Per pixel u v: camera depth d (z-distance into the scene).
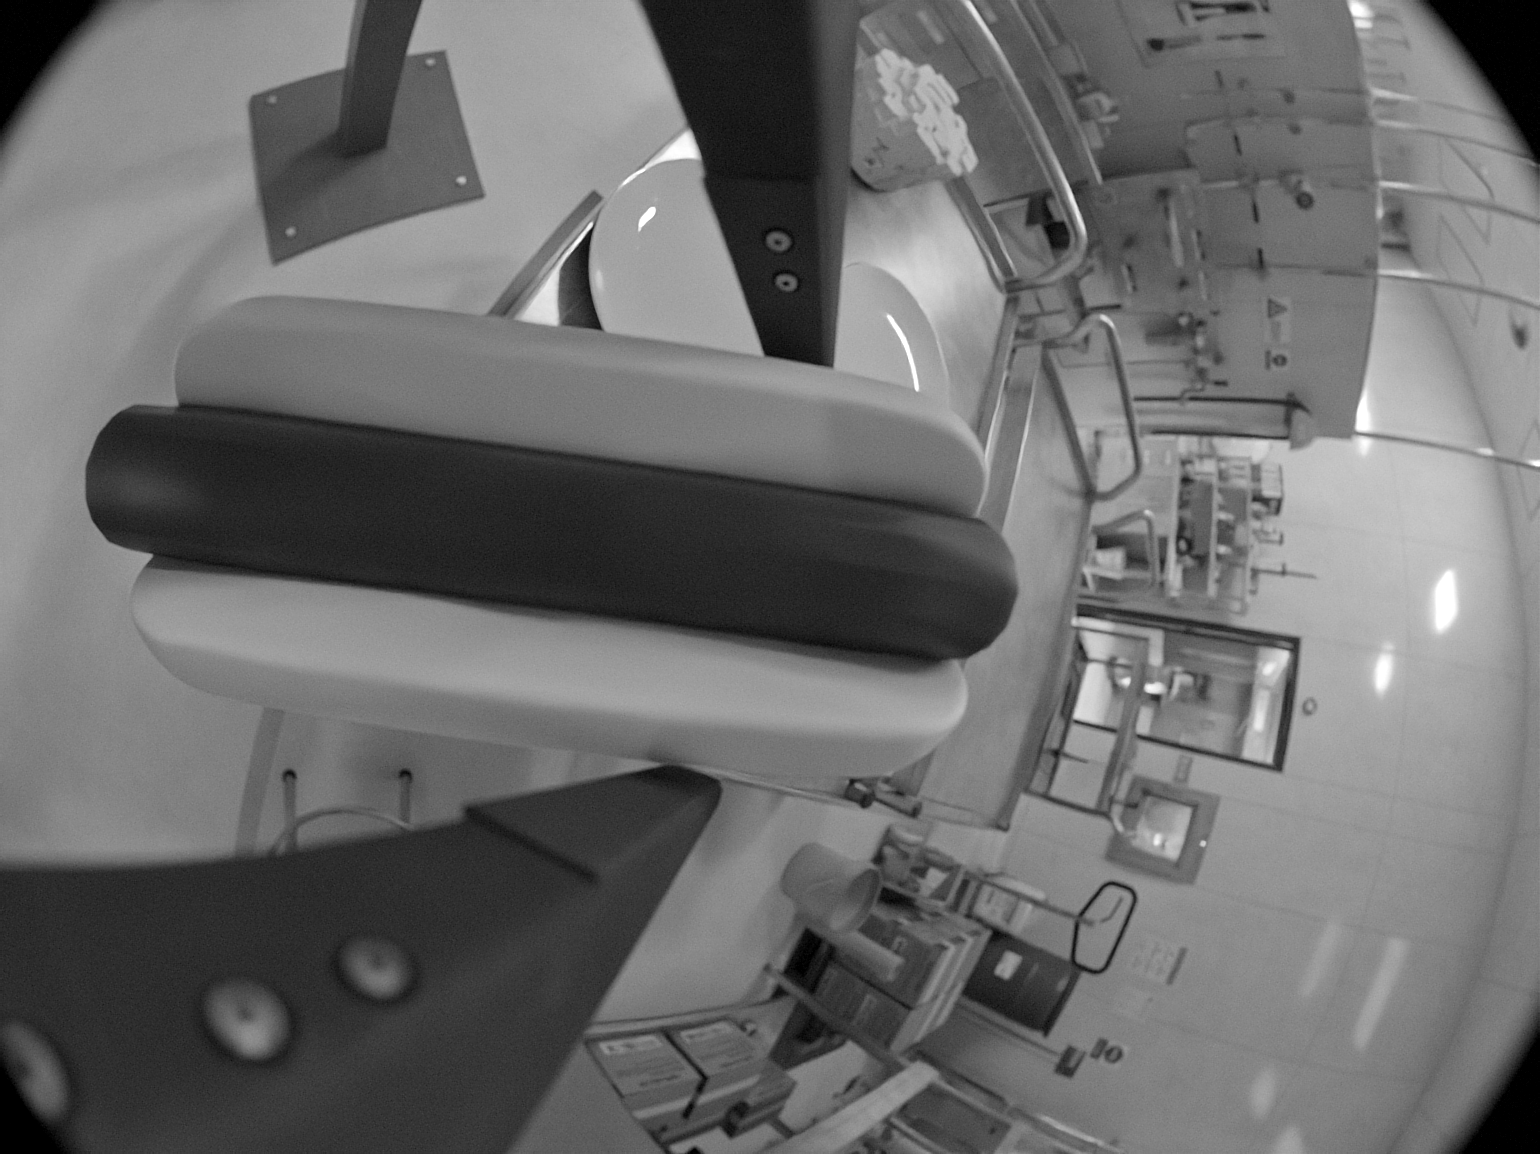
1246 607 2.859
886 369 0.459
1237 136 0.831
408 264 0.776
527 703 0.057
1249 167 0.950
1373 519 2.266
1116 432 4.121
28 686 0.269
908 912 2.020
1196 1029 1.977
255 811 0.679
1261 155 0.865
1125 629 3.955
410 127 0.662
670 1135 1.079
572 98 0.893
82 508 0.373
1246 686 5.050
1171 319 1.890
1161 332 1.938
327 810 0.639
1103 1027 2.467
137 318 0.386
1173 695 5.688
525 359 0.056
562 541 0.060
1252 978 1.883
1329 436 1.709
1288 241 1.087
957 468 0.069
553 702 0.058
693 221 0.298
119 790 0.439
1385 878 1.410
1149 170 1.185
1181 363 2.085
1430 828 1.234
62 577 0.347
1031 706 0.923
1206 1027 1.931
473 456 0.058
